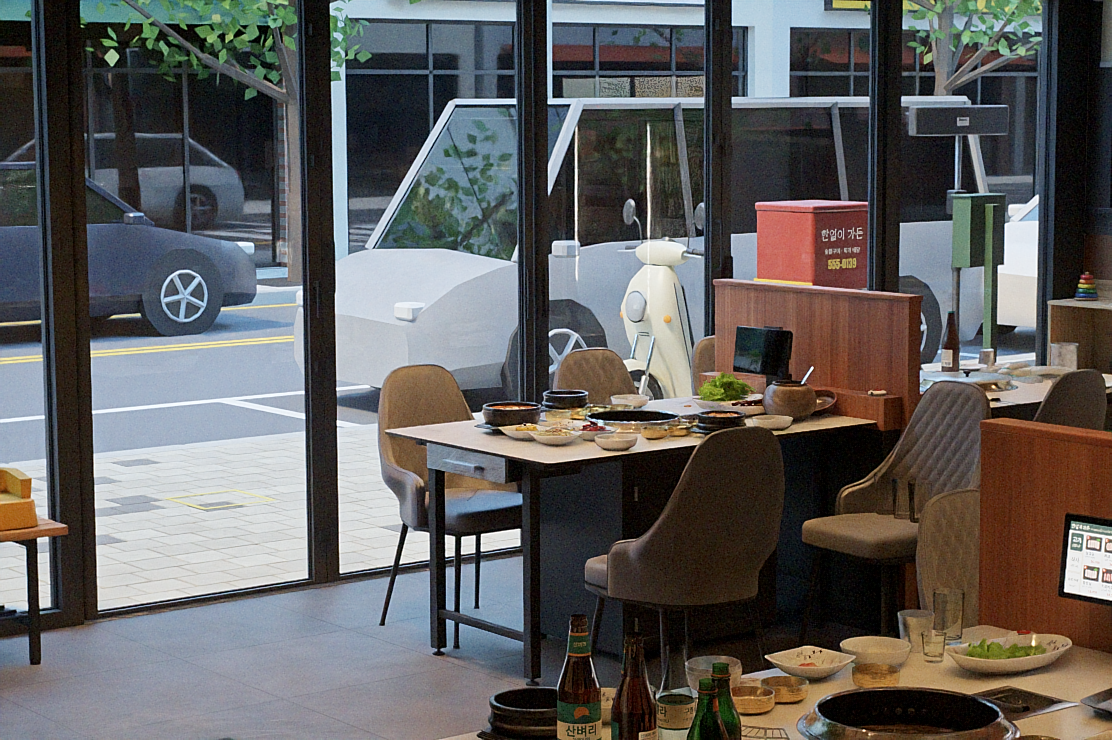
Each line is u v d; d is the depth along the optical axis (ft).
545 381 30.066
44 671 24.087
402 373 26.151
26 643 25.342
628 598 21.547
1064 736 12.747
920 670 14.231
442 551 24.554
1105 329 36.219
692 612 24.650
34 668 24.218
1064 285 36.257
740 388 26.149
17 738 21.553
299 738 21.484
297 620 26.378
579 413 25.431
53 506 26.019
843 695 13.296
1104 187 36.050
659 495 24.208
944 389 24.568
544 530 25.010
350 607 27.040
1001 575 15.329
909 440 24.867
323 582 28.224
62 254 25.668
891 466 24.899
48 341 25.798
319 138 27.625
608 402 27.911
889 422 25.268
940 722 13.355
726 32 31.324
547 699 12.883
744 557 21.464
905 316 25.201
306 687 23.354
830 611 26.146
